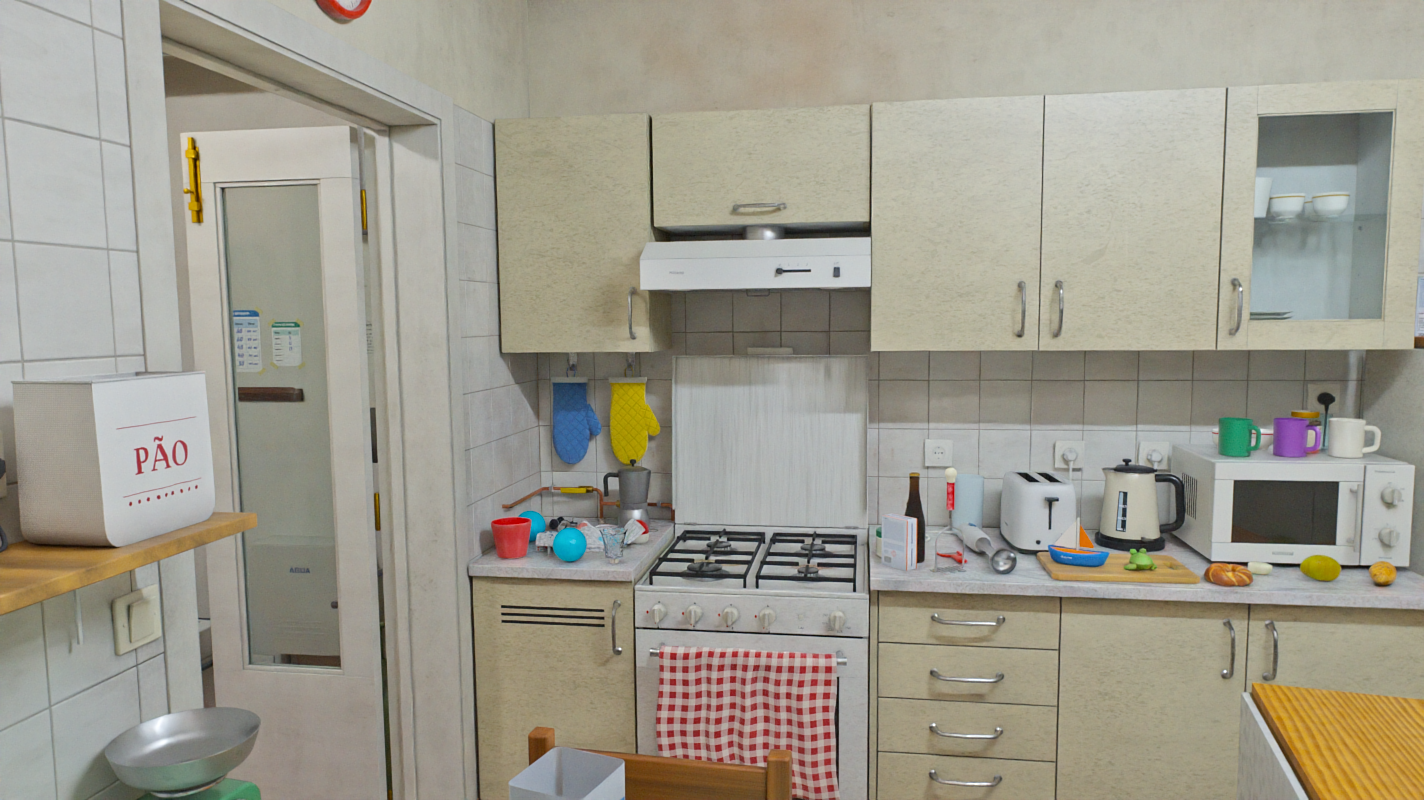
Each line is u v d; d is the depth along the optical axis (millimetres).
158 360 1405
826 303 2889
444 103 2355
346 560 2436
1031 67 2732
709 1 2857
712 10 2858
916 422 2881
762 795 1408
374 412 2634
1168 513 2792
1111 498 2612
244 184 2386
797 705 2318
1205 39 2654
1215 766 2285
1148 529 2569
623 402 2968
